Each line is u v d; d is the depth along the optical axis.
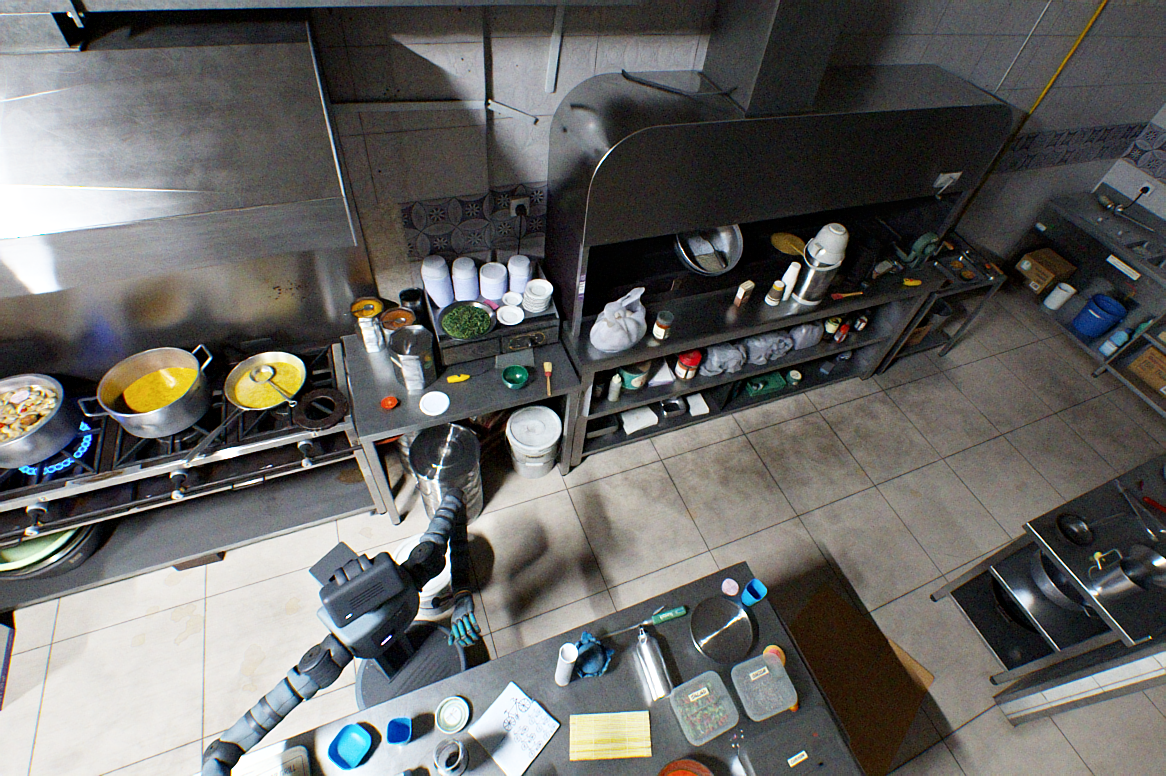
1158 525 2.361
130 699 2.266
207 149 1.282
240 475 2.243
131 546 2.562
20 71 1.165
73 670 2.304
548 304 2.602
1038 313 4.847
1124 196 4.358
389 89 1.923
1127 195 4.355
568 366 2.669
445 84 1.984
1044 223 4.421
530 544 2.932
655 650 1.773
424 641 2.365
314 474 2.919
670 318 2.607
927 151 2.641
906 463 3.581
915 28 2.649
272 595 2.606
